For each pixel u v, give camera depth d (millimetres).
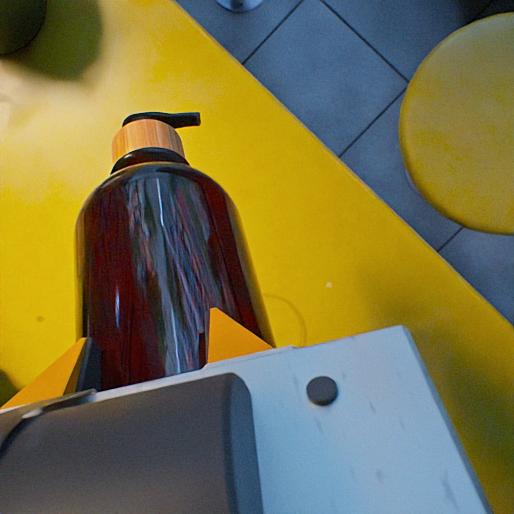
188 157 440
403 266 426
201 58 436
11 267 459
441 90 709
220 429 73
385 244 427
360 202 428
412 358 102
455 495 81
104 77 445
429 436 89
